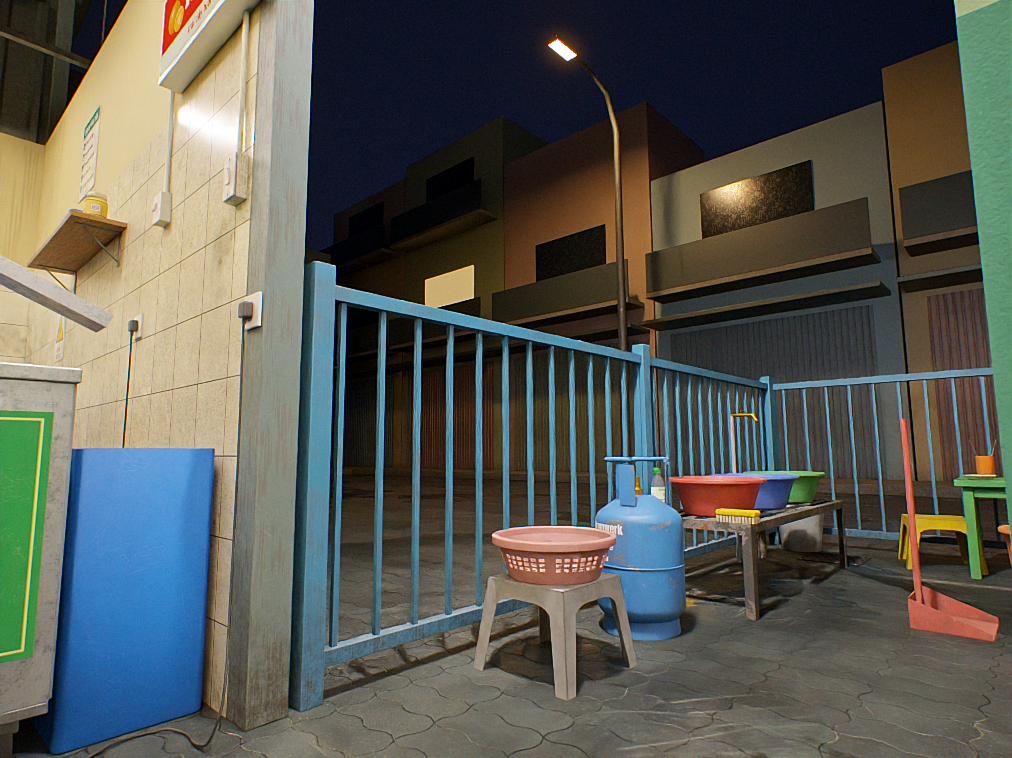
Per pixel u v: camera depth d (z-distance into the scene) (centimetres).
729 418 344.8
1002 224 43.5
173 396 176.5
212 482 145.3
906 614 216.9
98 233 233.7
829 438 371.6
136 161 226.9
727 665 166.5
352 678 158.4
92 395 242.9
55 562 113.7
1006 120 43.9
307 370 148.9
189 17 174.0
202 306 166.5
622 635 165.6
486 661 170.6
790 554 342.1
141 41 237.5
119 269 230.6
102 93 278.6
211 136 173.0
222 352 153.9
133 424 201.3
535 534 186.0
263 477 136.0
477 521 188.7
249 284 146.3
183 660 136.7
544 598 154.2
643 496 202.1
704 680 155.8
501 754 118.3
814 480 293.7
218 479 148.8
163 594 134.8
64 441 116.4
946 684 152.3
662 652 177.5
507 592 163.0
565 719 133.6
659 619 188.8
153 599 133.3
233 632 136.1
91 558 125.4
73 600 122.6
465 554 347.4
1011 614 216.2
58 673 120.6
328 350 151.2
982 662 167.9
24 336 365.2
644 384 269.4
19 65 380.6
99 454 128.0
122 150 243.6
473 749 120.4
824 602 234.5
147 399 193.2
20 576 109.7
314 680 140.9
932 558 327.4
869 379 358.3
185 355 172.5
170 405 177.7
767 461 388.3
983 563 285.7
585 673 161.1
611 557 195.0
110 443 218.7
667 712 136.9
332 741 124.0
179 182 189.5
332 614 148.3
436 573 293.9
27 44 309.9
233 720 132.4
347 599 243.0
